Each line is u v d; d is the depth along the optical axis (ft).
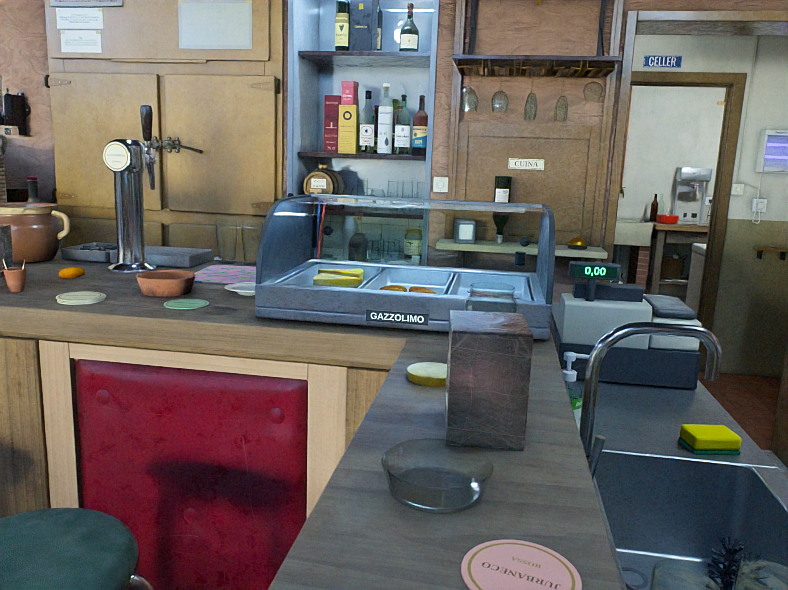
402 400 2.892
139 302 4.585
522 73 9.662
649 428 4.364
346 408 4.441
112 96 10.625
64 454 4.924
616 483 4.028
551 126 9.659
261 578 4.819
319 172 10.673
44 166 11.240
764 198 14.366
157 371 4.683
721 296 14.901
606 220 9.812
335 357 4.011
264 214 10.568
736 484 3.901
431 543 1.814
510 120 9.815
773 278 14.643
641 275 22.740
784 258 14.344
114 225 11.048
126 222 5.649
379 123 10.552
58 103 10.805
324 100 10.896
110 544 3.479
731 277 14.788
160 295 4.772
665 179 23.528
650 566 3.937
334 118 10.892
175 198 10.773
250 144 10.389
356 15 10.305
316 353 4.027
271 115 10.244
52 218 6.037
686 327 3.098
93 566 3.289
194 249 6.480
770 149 13.876
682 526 4.008
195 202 10.727
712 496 3.943
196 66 10.386
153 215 10.986
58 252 6.664
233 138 10.417
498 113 9.825
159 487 4.827
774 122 14.053
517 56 8.745
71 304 4.444
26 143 11.216
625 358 5.180
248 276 5.677
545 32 9.505
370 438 2.484
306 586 1.612
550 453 2.413
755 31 9.640
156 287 4.741
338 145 10.658
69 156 10.950
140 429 4.758
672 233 22.049
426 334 4.019
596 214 9.754
